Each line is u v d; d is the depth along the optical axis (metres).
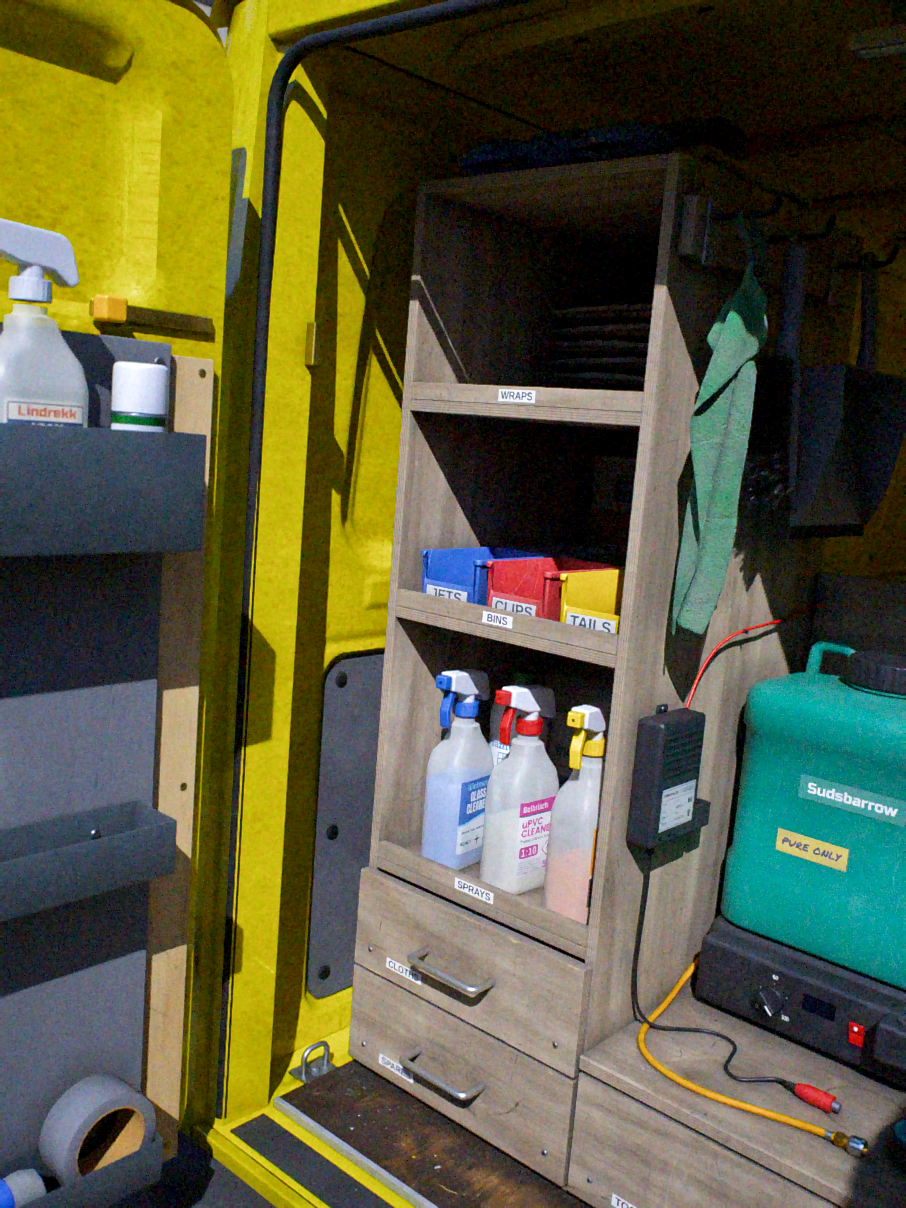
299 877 1.605
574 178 1.262
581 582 1.378
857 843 1.330
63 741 1.095
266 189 1.271
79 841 1.122
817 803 1.360
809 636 1.609
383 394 1.595
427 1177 1.359
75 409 0.961
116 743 1.140
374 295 1.524
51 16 1.006
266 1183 1.346
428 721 1.573
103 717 1.124
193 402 1.157
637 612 1.250
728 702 1.451
